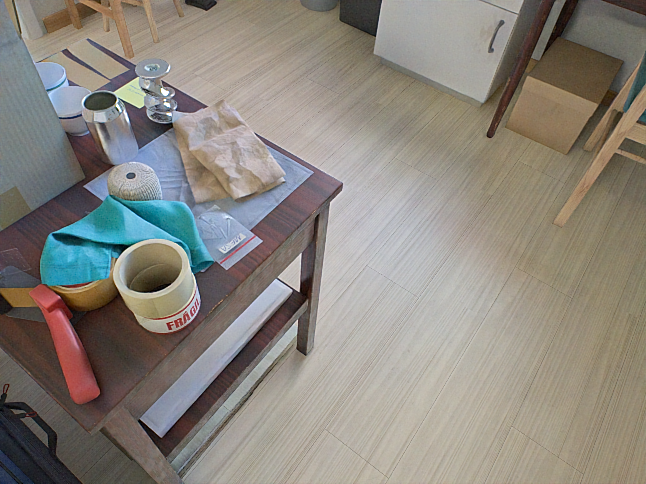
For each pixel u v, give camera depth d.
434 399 1.300
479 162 1.887
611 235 1.698
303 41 2.336
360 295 1.484
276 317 1.069
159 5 2.456
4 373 1.270
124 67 1.016
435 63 2.035
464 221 1.695
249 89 2.078
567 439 1.257
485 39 1.844
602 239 1.684
